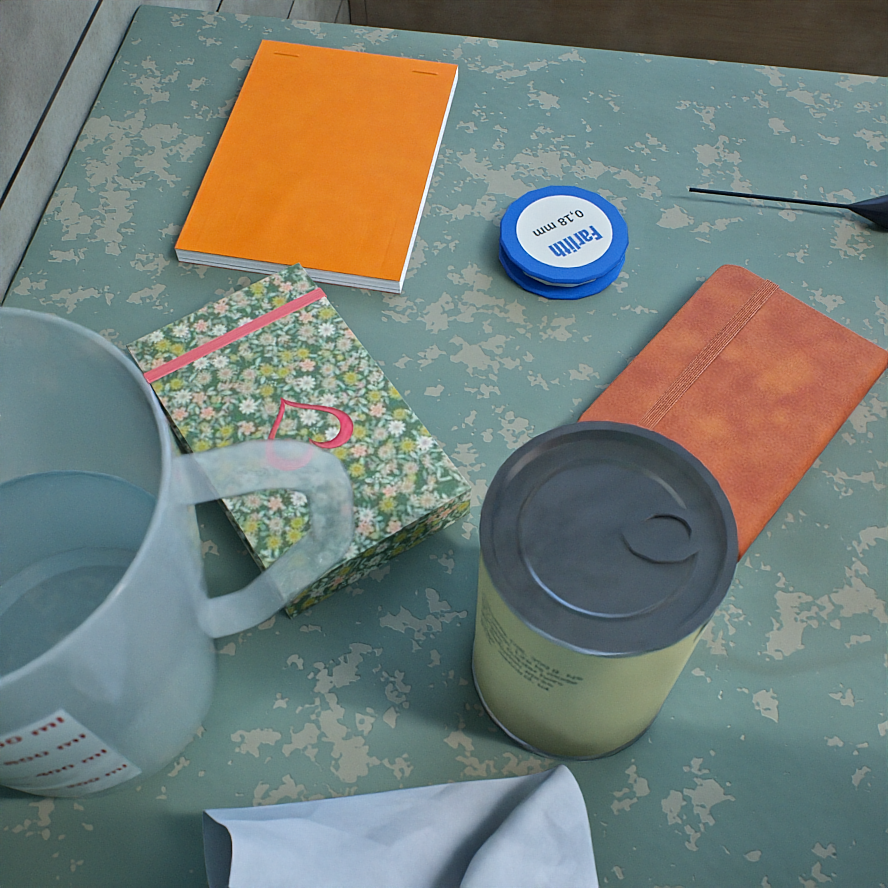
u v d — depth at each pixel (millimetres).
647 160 527
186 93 549
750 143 534
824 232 504
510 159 527
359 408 422
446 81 541
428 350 465
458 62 564
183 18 580
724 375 444
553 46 571
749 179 521
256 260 478
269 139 518
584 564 296
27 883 349
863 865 355
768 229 504
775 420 433
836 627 400
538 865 328
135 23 577
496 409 449
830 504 427
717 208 511
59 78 512
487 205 510
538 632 283
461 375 458
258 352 436
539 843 330
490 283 485
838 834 360
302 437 415
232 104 545
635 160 527
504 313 476
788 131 539
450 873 338
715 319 459
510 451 438
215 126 536
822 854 357
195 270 487
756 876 353
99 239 496
